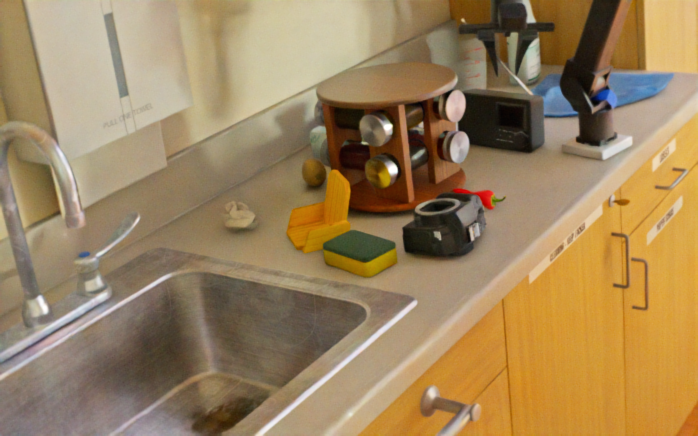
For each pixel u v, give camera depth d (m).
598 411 1.967
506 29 1.820
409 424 1.395
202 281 1.612
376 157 1.678
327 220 1.690
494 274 1.476
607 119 1.837
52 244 1.609
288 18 2.036
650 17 2.284
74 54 1.495
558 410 1.807
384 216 1.716
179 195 1.824
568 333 1.800
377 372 1.273
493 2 1.886
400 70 1.791
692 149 2.245
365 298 1.451
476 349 1.526
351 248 1.537
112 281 1.603
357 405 1.216
